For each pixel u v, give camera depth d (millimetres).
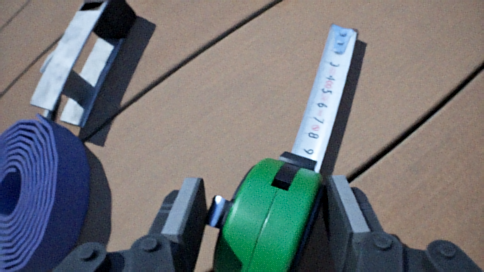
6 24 337
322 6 209
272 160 125
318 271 155
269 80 199
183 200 103
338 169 170
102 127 228
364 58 188
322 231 161
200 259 173
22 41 302
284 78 197
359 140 172
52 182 176
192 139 199
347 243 84
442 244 69
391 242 73
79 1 291
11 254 178
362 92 181
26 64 282
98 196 204
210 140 196
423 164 158
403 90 175
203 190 120
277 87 196
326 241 159
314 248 159
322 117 174
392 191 158
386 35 189
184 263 92
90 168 213
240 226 102
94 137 221
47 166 179
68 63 202
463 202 145
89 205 203
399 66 180
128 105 227
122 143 213
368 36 192
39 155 187
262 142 187
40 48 283
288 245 96
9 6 351
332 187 106
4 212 187
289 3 217
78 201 192
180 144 200
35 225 167
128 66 236
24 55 290
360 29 195
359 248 81
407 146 164
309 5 212
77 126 230
